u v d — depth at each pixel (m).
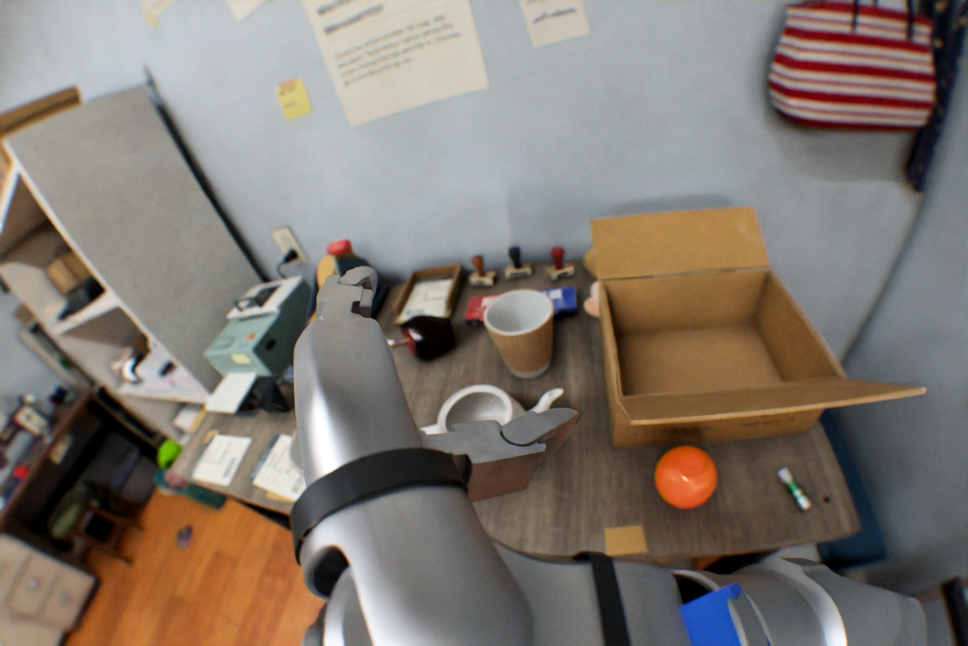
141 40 0.478
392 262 0.864
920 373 0.480
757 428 0.337
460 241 0.789
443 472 0.095
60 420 1.305
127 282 0.556
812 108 0.340
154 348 1.068
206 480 0.548
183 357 0.685
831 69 0.289
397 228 0.790
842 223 0.535
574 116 0.552
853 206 0.501
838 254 0.585
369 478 0.084
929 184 0.391
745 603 0.066
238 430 0.632
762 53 0.386
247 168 0.719
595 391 0.484
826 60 0.286
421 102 0.576
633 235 0.480
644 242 0.473
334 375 0.108
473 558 0.072
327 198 0.757
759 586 0.075
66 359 1.484
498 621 0.059
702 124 0.504
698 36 0.403
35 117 0.399
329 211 0.782
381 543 0.071
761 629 0.058
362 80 0.555
